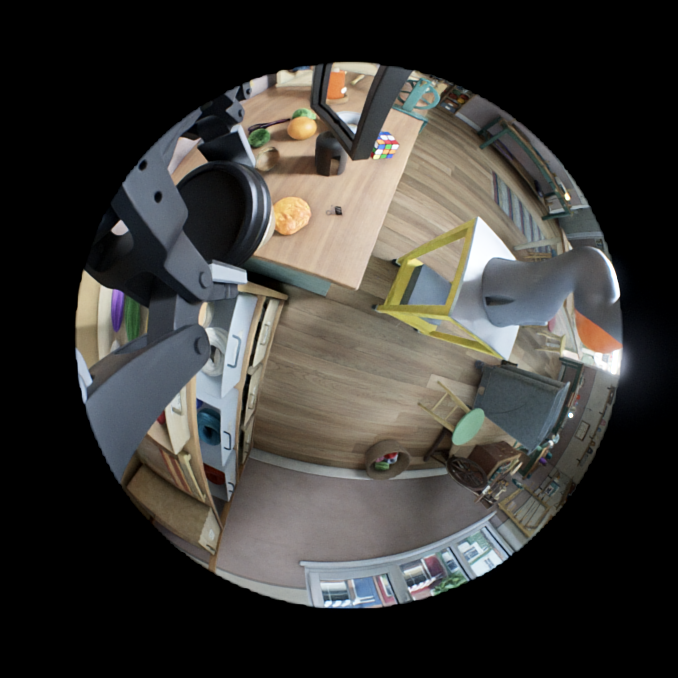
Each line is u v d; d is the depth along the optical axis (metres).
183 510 0.213
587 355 2.655
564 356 2.068
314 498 0.934
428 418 1.404
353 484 1.189
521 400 0.837
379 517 0.865
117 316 0.163
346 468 1.362
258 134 0.189
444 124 0.922
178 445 0.218
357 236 0.321
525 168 1.012
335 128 0.150
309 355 1.149
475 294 0.428
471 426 0.924
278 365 1.127
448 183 1.091
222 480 0.617
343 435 1.290
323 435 1.264
